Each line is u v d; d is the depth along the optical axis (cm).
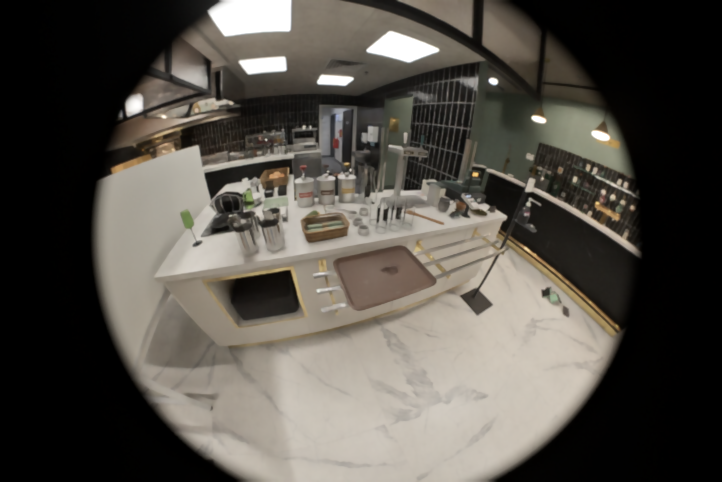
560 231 173.0
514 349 117.3
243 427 63.3
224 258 75.5
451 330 142.4
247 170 182.7
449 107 176.1
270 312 103.9
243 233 73.4
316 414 82.5
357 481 47.3
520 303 162.2
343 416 83.4
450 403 88.8
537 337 122.1
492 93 362.9
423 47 117.9
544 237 198.9
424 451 62.3
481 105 145.7
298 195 123.0
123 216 40.6
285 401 86.3
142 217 53.9
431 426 76.4
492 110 386.0
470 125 158.3
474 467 47.1
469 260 158.0
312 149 411.3
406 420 81.6
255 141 414.4
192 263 68.8
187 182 100.1
